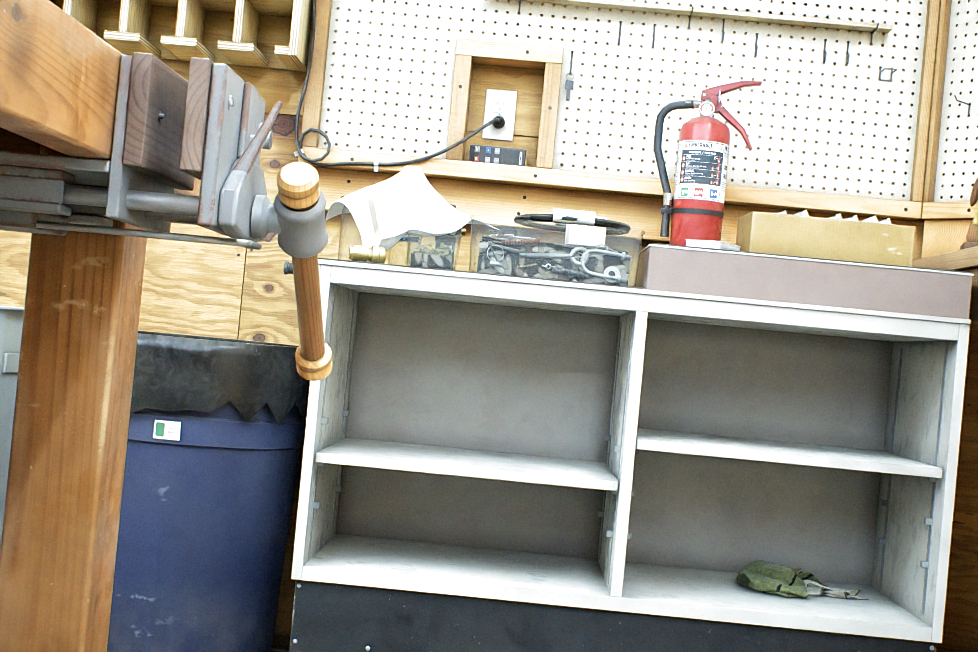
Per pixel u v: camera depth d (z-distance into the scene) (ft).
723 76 10.817
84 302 4.571
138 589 9.316
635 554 10.782
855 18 10.799
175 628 9.327
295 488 11.081
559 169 10.762
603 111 10.834
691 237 10.243
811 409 10.768
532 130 11.081
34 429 4.568
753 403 10.780
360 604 9.240
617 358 10.549
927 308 9.170
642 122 10.826
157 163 4.051
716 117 10.813
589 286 9.199
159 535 9.292
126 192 3.974
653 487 10.787
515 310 10.836
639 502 10.788
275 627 11.066
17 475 4.567
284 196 4.059
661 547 10.778
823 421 10.764
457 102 10.801
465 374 10.837
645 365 10.805
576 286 9.201
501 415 10.825
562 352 10.822
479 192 10.956
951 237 10.513
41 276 4.576
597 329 10.818
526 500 10.809
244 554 9.511
